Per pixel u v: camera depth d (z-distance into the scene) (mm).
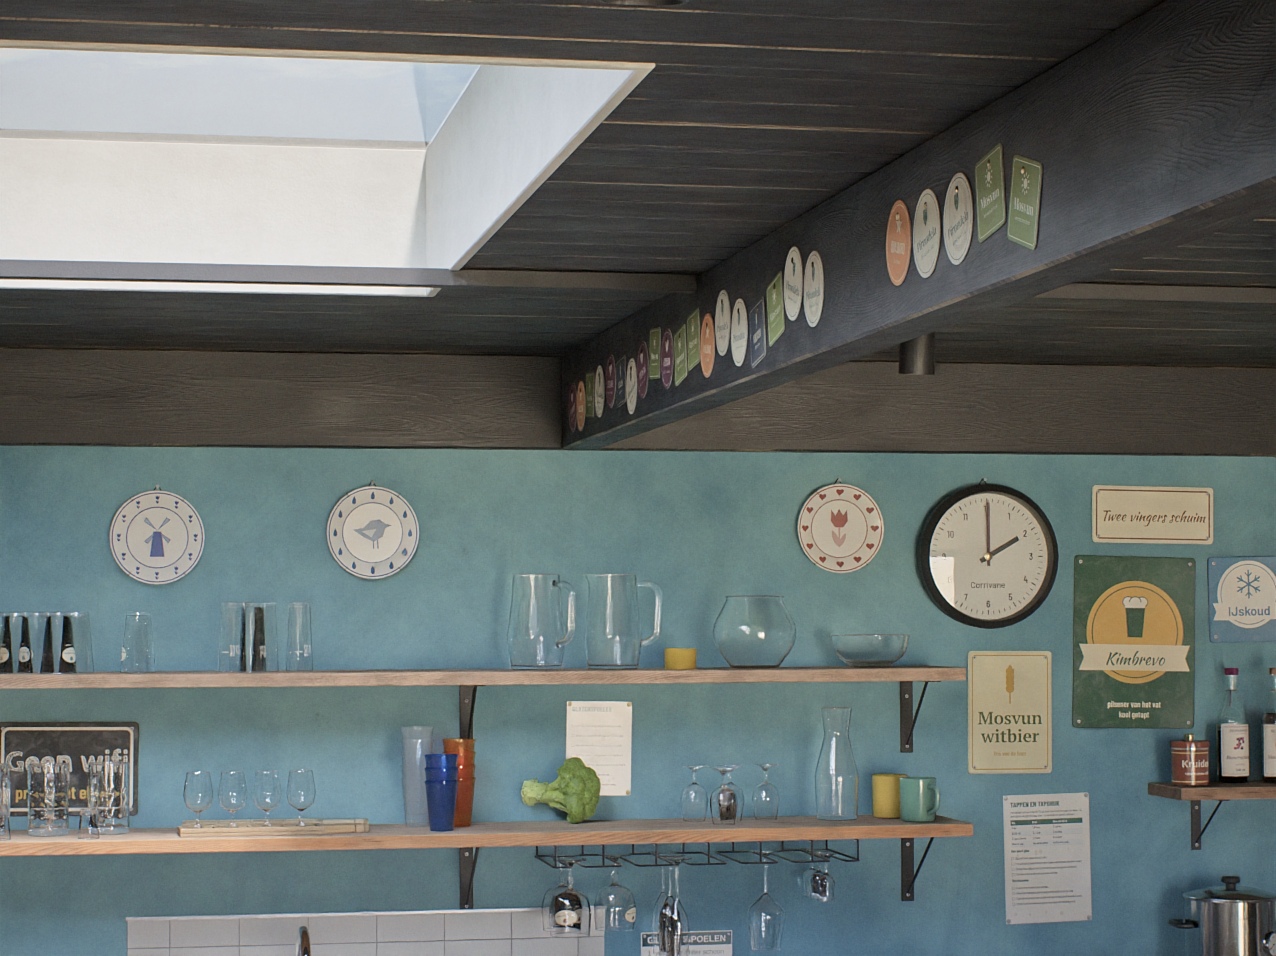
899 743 5925
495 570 5764
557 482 5802
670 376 4594
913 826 5611
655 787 5810
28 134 4525
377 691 5699
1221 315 5015
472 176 3997
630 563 5825
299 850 5648
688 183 3449
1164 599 6063
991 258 2885
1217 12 2282
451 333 5300
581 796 5636
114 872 5569
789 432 5860
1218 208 2316
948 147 3039
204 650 5630
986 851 5953
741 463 5886
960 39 2578
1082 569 6027
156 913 5582
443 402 5710
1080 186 2613
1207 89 2303
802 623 5895
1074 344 5560
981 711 5962
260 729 5645
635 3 1752
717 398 4391
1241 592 6102
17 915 5524
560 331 5277
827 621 5907
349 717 5684
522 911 5726
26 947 5525
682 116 2980
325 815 5663
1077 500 6039
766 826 5584
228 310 4885
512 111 3579
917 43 2596
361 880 5671
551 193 3529
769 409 5854
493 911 5713
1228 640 6089
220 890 5611
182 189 4553
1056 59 2677
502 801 5741
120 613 5599
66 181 4515
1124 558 6049
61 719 5564
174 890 5592
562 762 5771
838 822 5681
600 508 5818
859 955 5882
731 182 3442
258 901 5625
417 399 5699
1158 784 5978
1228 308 4902
